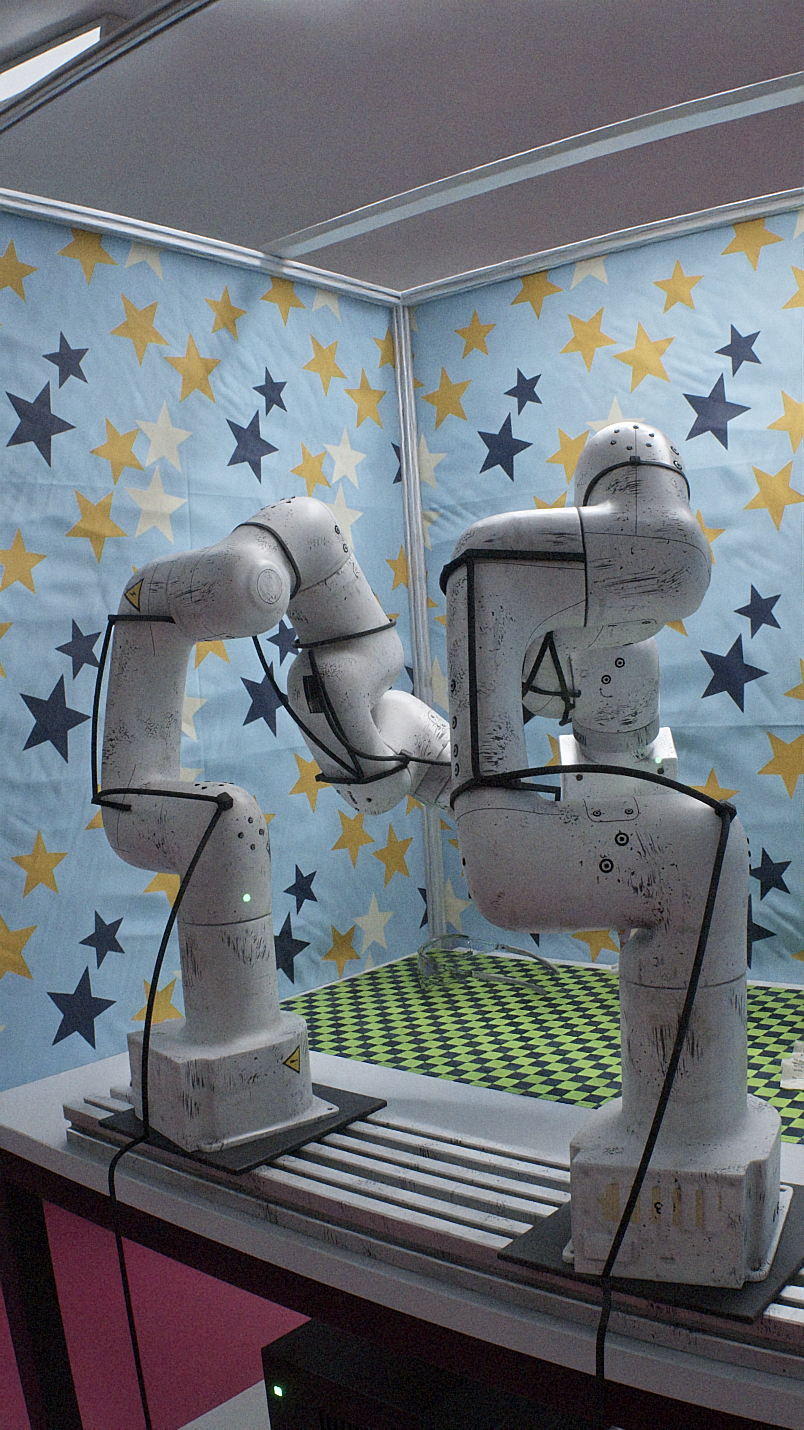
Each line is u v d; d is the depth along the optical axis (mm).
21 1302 1150
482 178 1282
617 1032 1303
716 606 1460
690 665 1489
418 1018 1410
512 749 728
